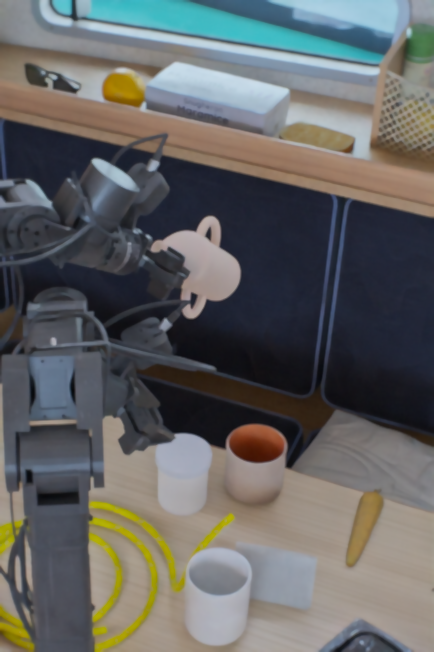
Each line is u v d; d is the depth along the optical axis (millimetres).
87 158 1975
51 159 2003
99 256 1272
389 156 1873
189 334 2114
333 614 1367
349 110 2005
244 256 1965
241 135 1804
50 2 2152
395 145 1906
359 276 1905
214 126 1820
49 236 1209
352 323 1964
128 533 1445
